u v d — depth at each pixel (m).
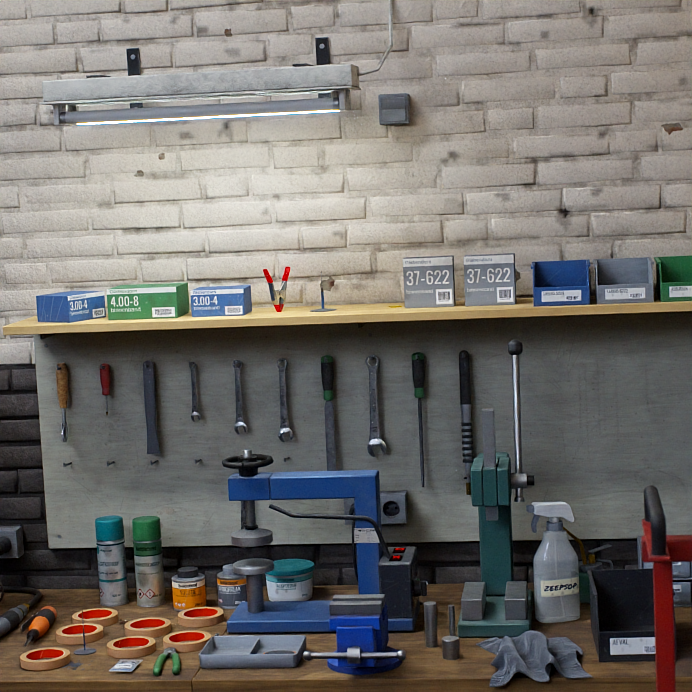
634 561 3.873
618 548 3.872
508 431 3.852
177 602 3.790
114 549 3.850
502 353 3.832
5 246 3.971
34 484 4.035
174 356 3.932
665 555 2.431
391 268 3.861
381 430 3.890
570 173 3.782
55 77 3.908
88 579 4.046
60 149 3.927
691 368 3.782
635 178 3.767
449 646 3.335
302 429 3.914
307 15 3.814
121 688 3.314
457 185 3.817
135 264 3.937
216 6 3.843
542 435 3.843
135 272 3.940
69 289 3.966
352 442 3.902
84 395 3.972
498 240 3.823
